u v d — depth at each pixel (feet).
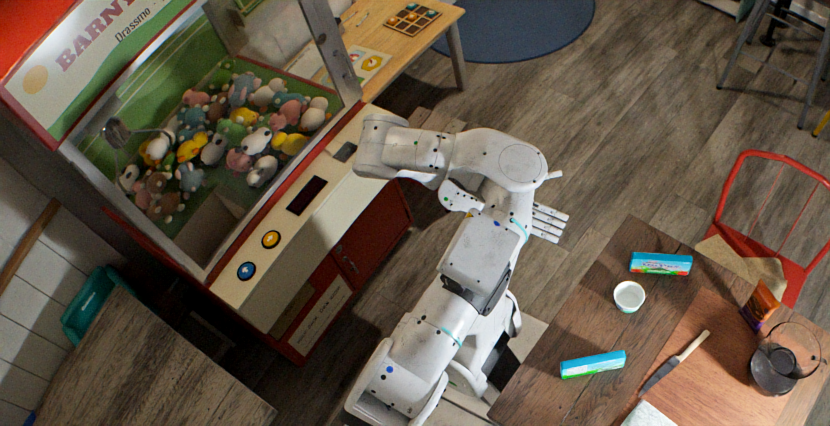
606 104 8.671
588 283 5.379
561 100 8.701
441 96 8.777
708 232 6.534
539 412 5.147
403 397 3.739
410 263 8.149
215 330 7.381
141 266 7.125
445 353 3.716
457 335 3.728
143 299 6.157
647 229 5.485
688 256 5.146
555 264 8.095
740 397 5.136
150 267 7.295
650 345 5.250
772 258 6.439
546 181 8.377
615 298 5.188
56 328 6.060
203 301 8.137
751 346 5.229
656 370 5.199
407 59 7.014
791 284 6.389
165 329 5.406
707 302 5.320
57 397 5.297
